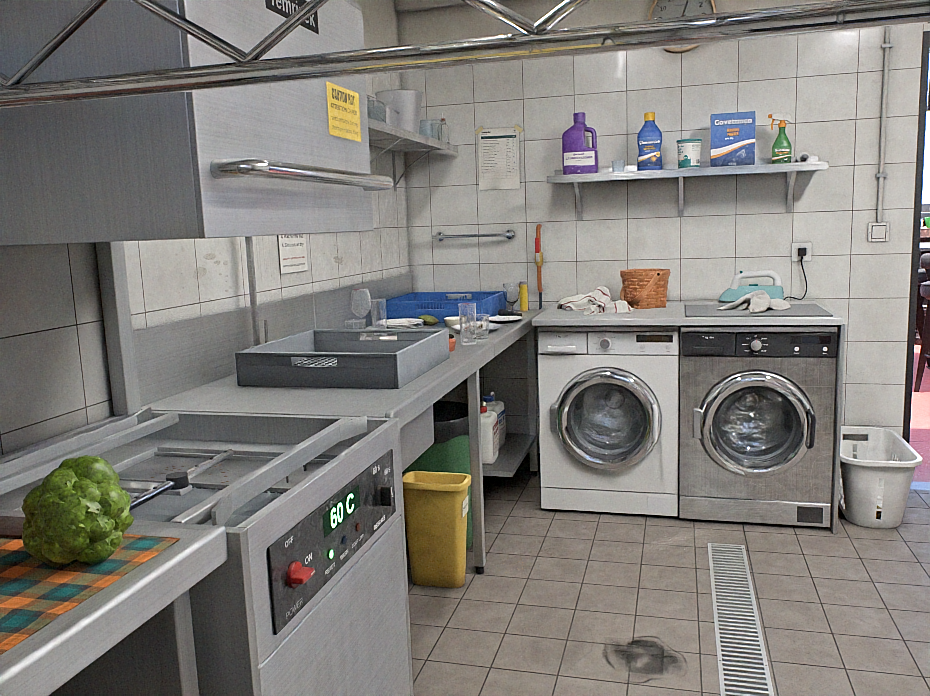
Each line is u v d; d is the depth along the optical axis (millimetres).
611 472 3442
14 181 1202
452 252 4066
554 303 3968
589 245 3877
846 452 3662
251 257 2474
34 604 954
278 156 1336
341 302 3268
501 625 2565
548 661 2344
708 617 2566
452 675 2290
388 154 3829
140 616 980
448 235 3979
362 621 1625
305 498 1374
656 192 3755
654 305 3590
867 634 2428
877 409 3651
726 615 2575
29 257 1716
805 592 2711
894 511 3201
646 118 3569
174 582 1046
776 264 3666
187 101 1104
